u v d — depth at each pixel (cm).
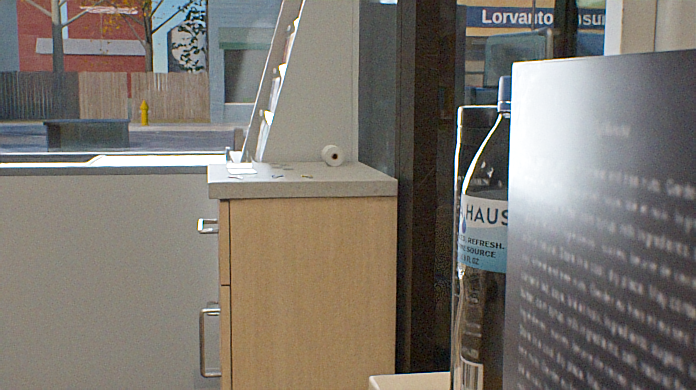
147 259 287.0
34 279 281.7
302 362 160.3
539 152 31.4
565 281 29.4
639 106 24.3
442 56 160.9
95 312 286.5
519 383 33.8
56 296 283.6
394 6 302.0
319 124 197.8
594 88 27.0
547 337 31.0
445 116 162.6
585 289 27.9
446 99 162.2
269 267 156.7
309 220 156.8
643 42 89.3
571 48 264.8
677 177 22.5
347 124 198.9
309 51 195.1
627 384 25.3
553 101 30.1
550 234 30.5
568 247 29.1
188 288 290.7
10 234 278.4
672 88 22.6
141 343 290.6
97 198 281.5
